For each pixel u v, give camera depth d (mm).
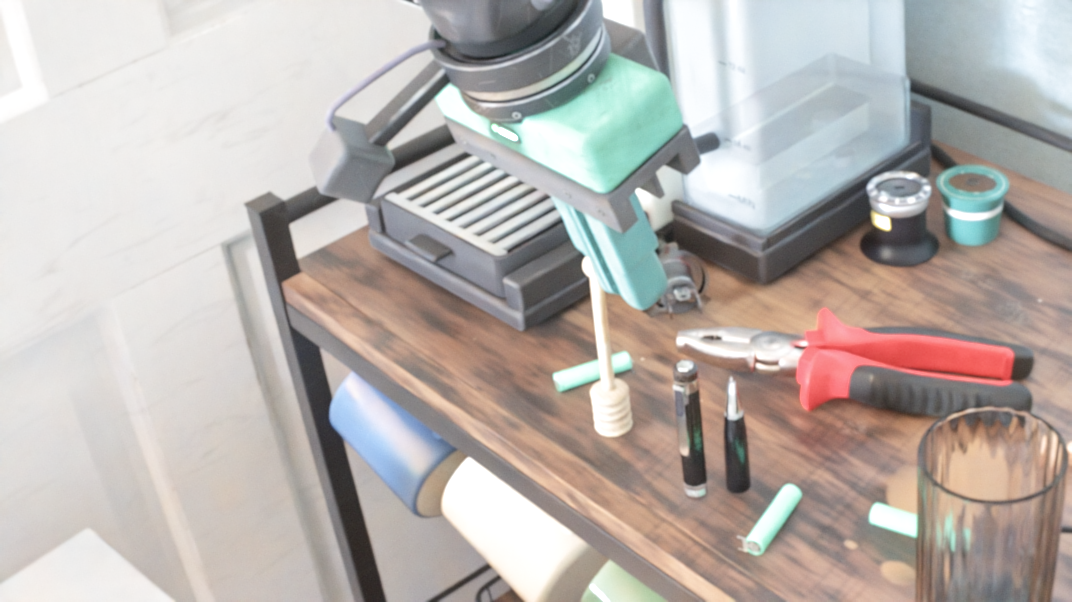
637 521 779
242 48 1135
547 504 837
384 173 594
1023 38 1004
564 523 830
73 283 1117
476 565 1525
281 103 1176
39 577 910
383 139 594
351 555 1151
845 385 817
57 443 1162
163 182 1135
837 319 846
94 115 1077
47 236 1088
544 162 610
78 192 1092
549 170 614
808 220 932
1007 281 909
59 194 1082
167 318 1183
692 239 959
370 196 600
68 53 1045
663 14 836
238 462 1282
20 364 1126
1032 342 857
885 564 728
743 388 858
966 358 830
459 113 644
